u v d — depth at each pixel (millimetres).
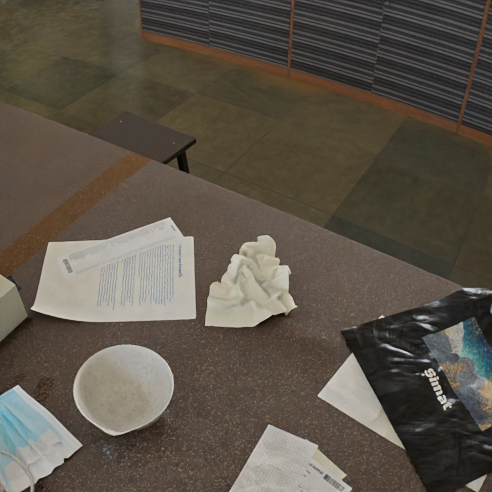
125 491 726
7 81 3586
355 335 928
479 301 951
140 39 4051
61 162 1307
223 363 895
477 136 3047
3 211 1172
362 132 3087
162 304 986
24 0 4925
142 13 3897
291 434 799
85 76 3596
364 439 790
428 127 3155
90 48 3948
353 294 1007
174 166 2821
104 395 832
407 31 2916
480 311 938
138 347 841
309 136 3042
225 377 875
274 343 926
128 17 4421
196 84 3485
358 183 2733
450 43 2811
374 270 1052
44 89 3473
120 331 940
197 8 3613
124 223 1145
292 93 3409
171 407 833
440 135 3094
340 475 747
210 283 1025
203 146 2956
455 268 2301
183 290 1011
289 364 894
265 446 784
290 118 3181
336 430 803
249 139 3010
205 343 925
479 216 2560
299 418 820
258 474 750
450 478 725
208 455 773
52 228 1132
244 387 862
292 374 880
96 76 3591
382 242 2420
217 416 822
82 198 1205
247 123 3133
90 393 816
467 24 2689
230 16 3512
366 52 3142
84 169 1285
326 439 792
